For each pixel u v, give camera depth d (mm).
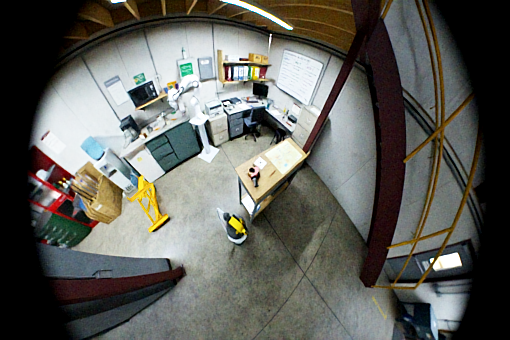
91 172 724
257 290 1298
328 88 1539
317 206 2210
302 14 664
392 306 980
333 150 2032
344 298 1256
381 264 974
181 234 1468
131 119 996
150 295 587
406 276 927
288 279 1428
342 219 2141
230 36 1398
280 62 2037
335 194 2389
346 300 1233
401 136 506
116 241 974
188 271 1229
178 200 1734
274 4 582
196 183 1987
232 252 1525
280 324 1062
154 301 841
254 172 1102
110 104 675
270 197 1884
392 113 517
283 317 1119
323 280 1441
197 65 1440
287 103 2520
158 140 1391
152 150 1388
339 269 1548
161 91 1195
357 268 1556
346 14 395
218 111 2085
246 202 1756
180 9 634
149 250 1170
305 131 1888
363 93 1076
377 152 1211
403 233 1005
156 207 1480
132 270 535
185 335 757
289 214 2014
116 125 898
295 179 2479
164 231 1402
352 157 1699
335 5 307
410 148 712
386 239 871
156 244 1257
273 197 1894
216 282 1255
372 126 1161
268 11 709
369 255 1171
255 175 1090
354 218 2061
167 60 1029
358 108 1252
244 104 2485
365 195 1667
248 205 1737
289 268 1520
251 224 1807
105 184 973
